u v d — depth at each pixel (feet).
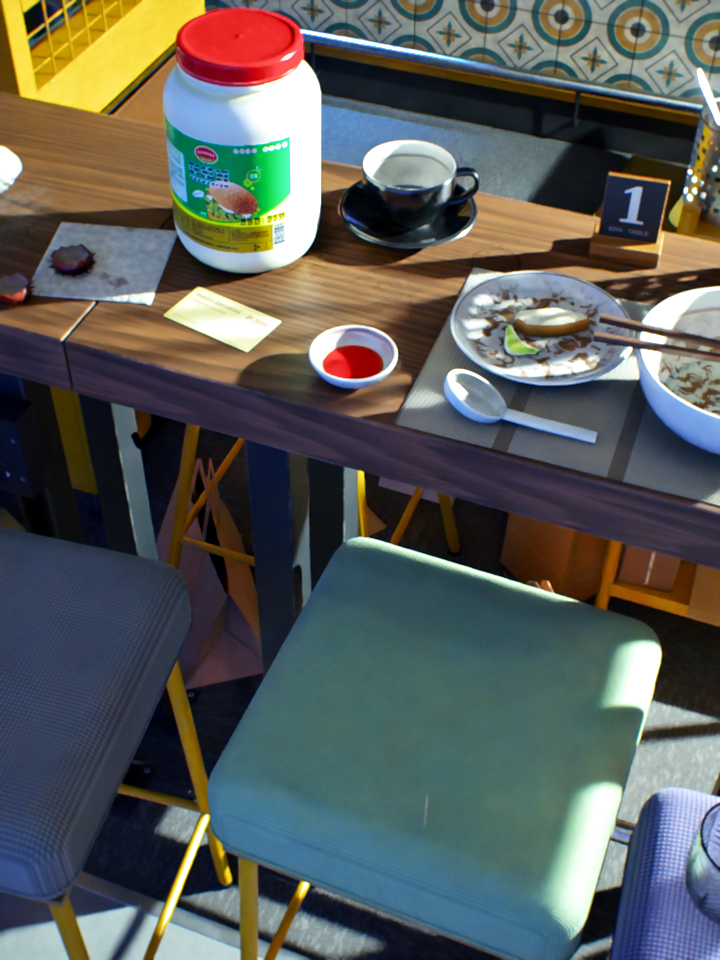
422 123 11.591
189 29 3.724
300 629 4.339
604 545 7.288
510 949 3.788
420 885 3.747
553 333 3.815
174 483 8.254
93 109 6.381
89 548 4.593
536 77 10.845
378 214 4.173
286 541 4.588
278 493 4.421
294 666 4.202
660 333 3.451
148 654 4.318
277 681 4.167
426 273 4.102
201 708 7.004
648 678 4.247
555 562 7.241
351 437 3.661
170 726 6.895
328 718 4.046
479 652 4.236
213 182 3.791
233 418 3.793
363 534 6.177
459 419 3.595
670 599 6.949
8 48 5.601
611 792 3.922
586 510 3.511
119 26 6.409
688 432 3.338
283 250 3.998
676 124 10.889
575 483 3.458
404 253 4.181
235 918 6.137
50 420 4.809
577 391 3.685
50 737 3.993
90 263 4.054
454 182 4.134
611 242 4.131
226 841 4.048
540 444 3.523
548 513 3.574
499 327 3.861
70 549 4.570
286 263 4.070
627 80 10.795
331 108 11.776
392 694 4.112
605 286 4.058
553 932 3.645
